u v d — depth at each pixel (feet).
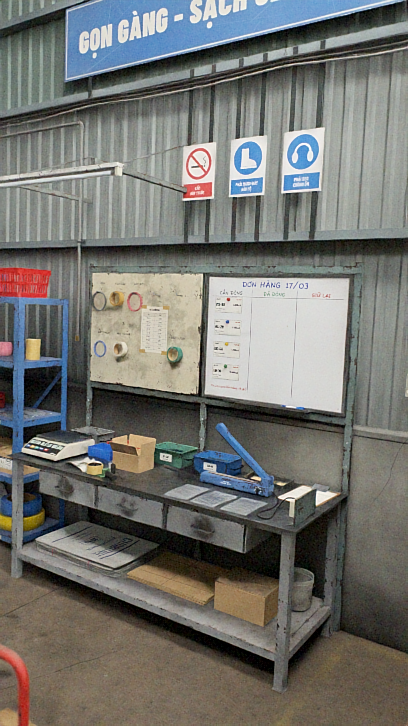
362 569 10.779
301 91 11.291
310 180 10.869
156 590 11.096
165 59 12.975
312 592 11.353
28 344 13.954
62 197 13.592
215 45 11.804
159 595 10.911
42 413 14.522
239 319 11.694
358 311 10.453
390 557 10.483
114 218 14.021
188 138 12.295
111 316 13.534
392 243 10.518
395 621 10.499
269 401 11.433
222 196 12.379
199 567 11.918
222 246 12.396
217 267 11.974
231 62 11.662
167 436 13.061
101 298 13.671
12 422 13.475
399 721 8.678
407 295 10.405
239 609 10.224
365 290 10.836
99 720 8.443
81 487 11.380
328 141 11.039
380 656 10.297
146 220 13.447
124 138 13.669
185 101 12.721
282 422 11.482
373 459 10.550
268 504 10.000
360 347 10.948
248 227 12.081
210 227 12.526
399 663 10.114
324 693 9.242
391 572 10.489
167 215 13.178
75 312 14.903
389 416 10.713
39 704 8.724
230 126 12.119
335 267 10.617
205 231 12.196
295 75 10.927
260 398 11.537
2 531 14.085
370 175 10.658
